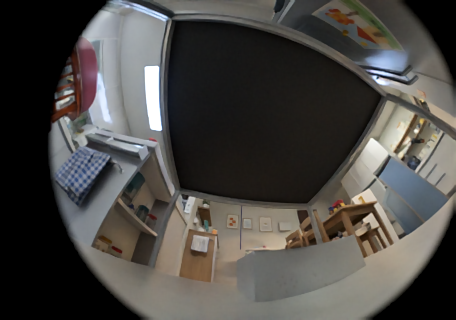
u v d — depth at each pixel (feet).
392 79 1.116
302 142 2.110
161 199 2.884
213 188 2.752
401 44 0.484
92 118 3.210
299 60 1.365
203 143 2.041
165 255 2.161
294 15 1.060
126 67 4.330
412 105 0.960
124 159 1.542
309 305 0.284
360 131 2.011
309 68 1.422
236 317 0.225
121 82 4.760
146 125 6.761
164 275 0.867
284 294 0.518
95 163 0.966
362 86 1.510
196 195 2.741
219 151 2.149
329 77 1.478
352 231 2.589
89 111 2.902
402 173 2.414
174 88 1.481
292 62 1.384
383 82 1.850
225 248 7.197
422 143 3.993
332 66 1.382
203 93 1.573
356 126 1.946
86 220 0.506
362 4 0.379
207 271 3.099
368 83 1.431
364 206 3.425
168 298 0.264
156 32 3.685
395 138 6.385
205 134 1.945
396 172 2.665
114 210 1.262
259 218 9.894
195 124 1.834
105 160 1.138
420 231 0.418
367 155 7.691
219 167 2.368
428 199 1.217
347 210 3.274
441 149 2.073
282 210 11.090
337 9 0.616
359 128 1.972
